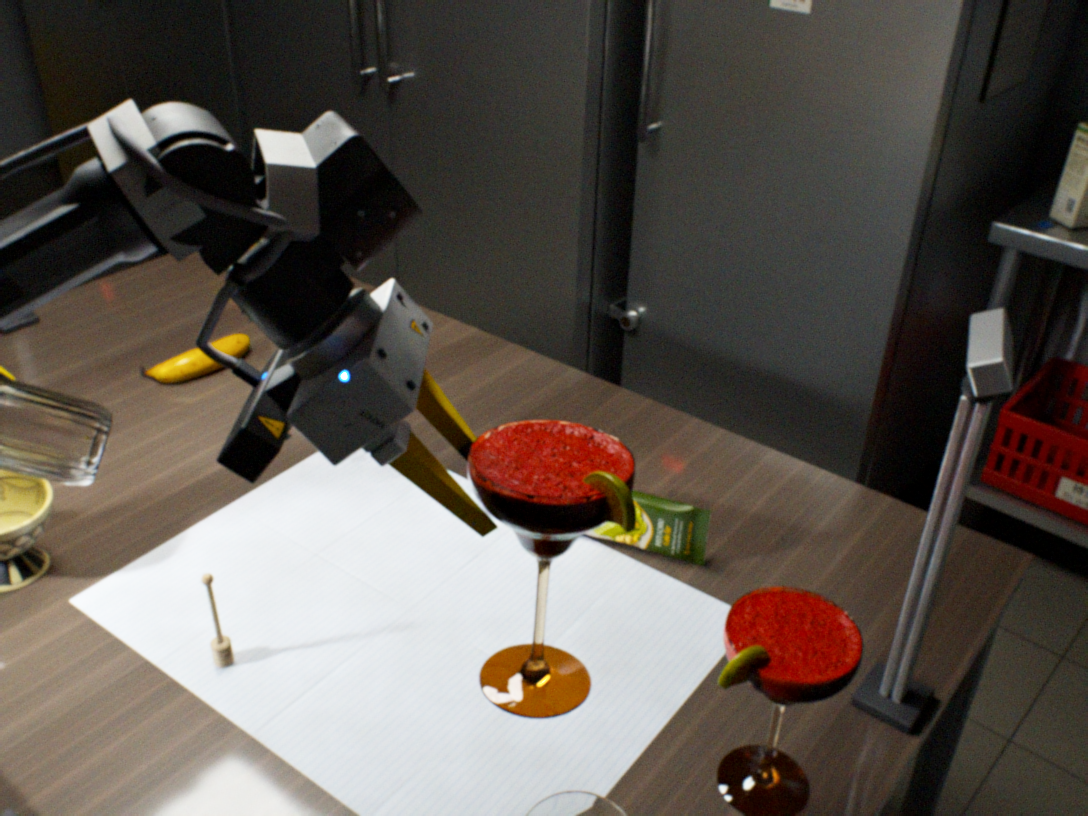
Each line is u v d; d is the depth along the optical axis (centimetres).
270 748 94.8
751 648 80.1
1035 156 235.3
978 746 202.6
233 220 55.3
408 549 118.5
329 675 102.3
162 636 106.3
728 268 219.5
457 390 147.9
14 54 440.1
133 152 52.1
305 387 61.4
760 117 200.8
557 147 220.6
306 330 60.1
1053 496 222.8
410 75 241.9
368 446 60.3
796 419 223.0
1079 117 226.3
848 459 218.1
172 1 294.6
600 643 106.7
